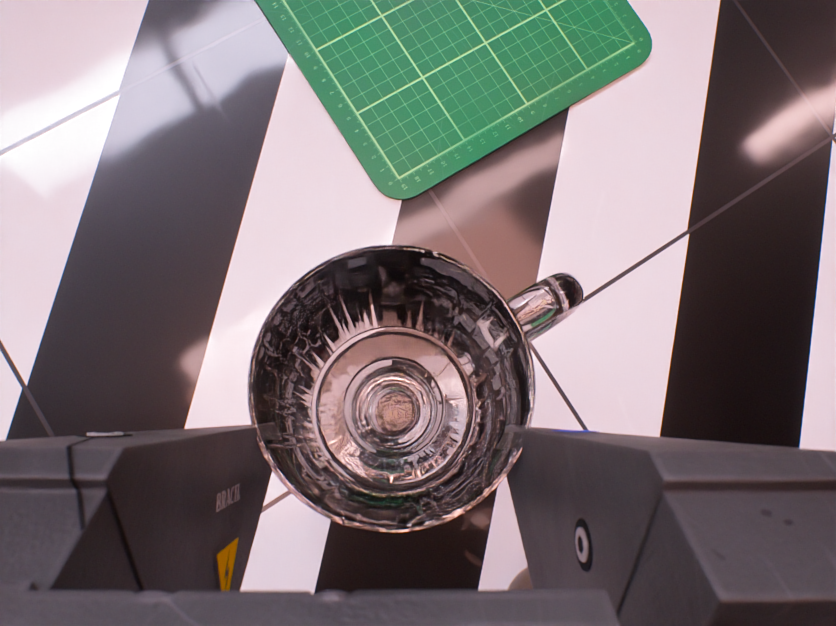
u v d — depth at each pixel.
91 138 0.341
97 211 0.336
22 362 0.320
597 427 0.344
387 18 0.366
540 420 0.342
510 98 0.366
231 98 0.353
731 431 0.352
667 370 0.353
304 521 0.322
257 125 0.352
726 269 0.366
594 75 0.374
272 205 0.346
